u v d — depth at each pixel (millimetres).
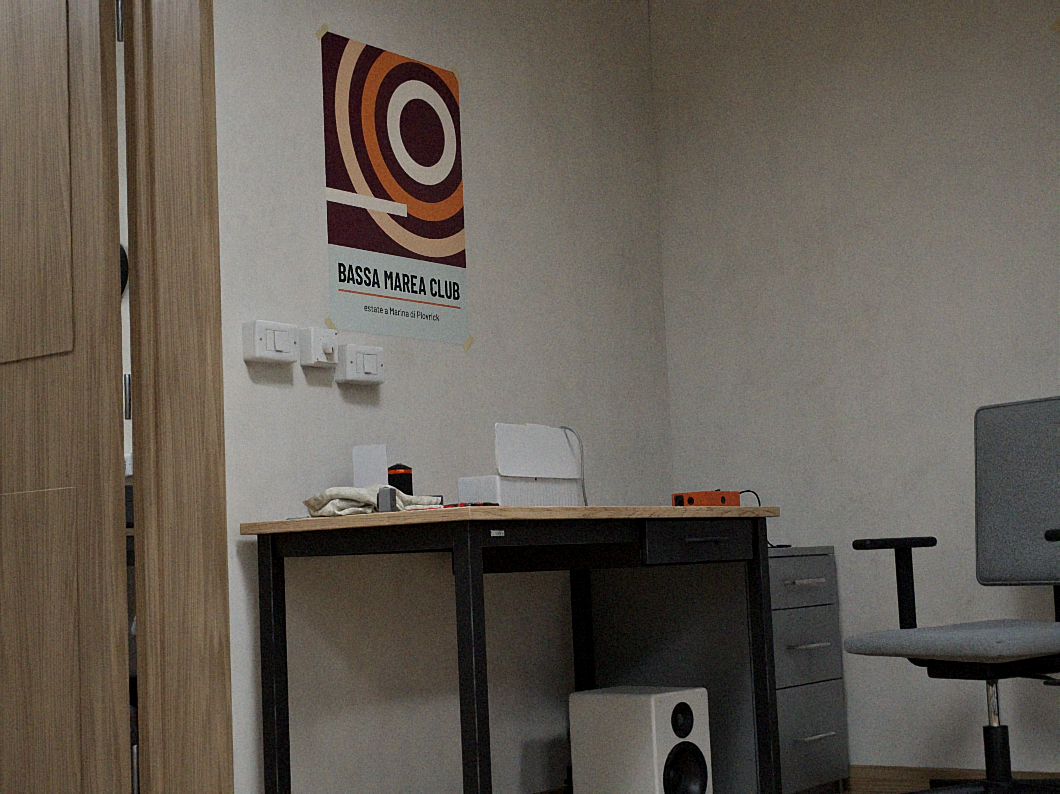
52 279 3733
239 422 3552
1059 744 4189
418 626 3947
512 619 4237
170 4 3631
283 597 3481
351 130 3925
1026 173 4318
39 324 3752
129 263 3668
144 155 3638
